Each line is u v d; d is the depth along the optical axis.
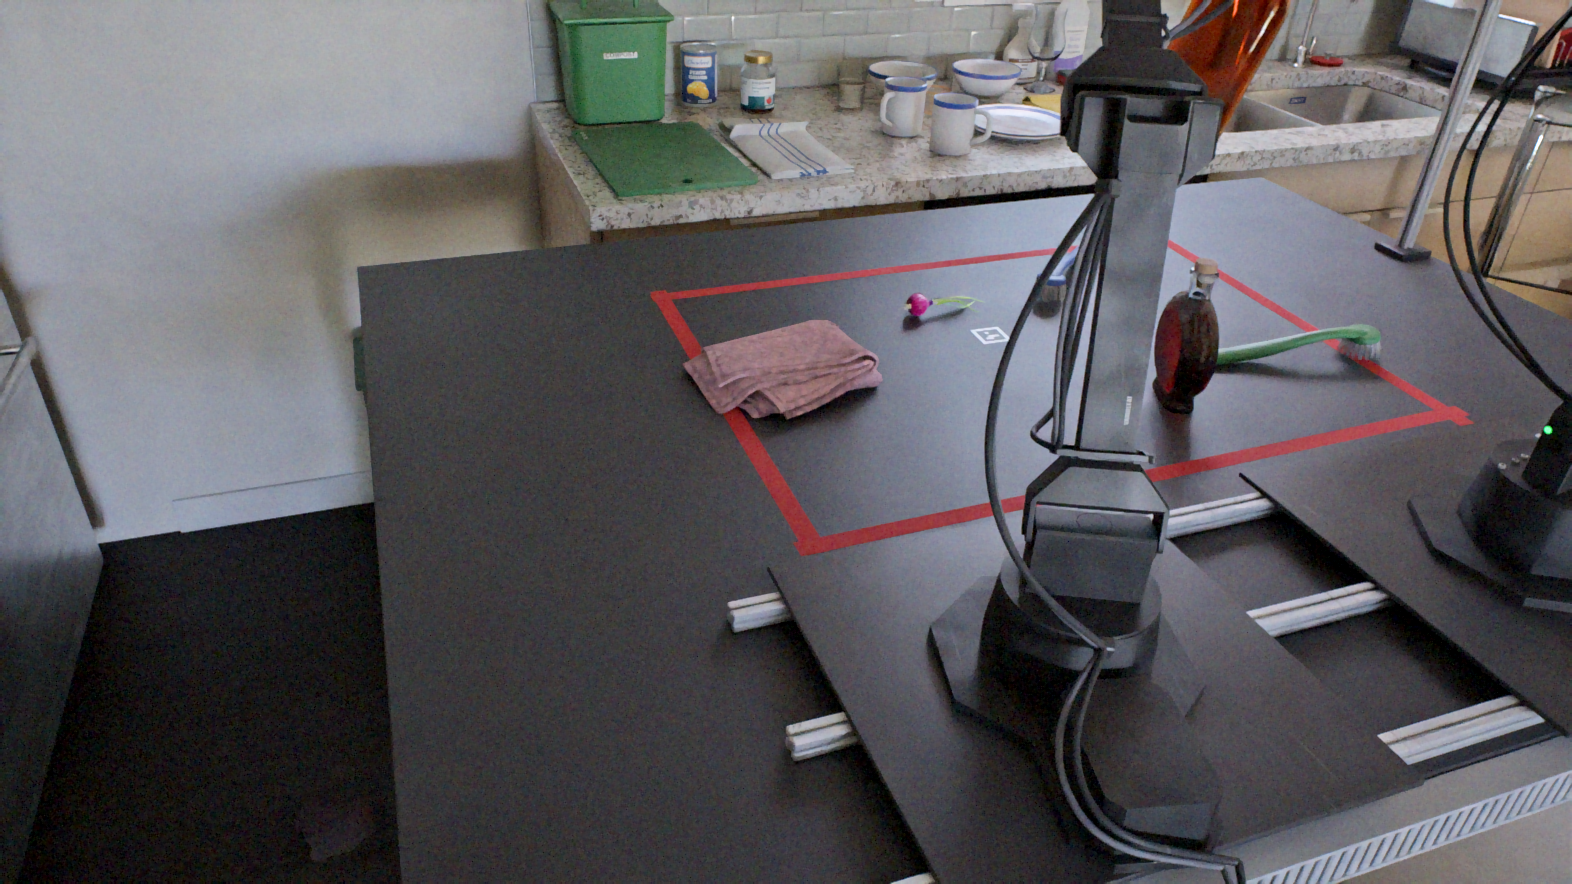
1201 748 0.743
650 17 2.017
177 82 2.001
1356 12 2.803
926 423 1.253
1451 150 2.293
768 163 1.911
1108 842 0.706
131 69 1.967
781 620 0.952
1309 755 0.811
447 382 1.296
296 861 1.740
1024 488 1.146
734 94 2.334
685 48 2.212
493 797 0.786
